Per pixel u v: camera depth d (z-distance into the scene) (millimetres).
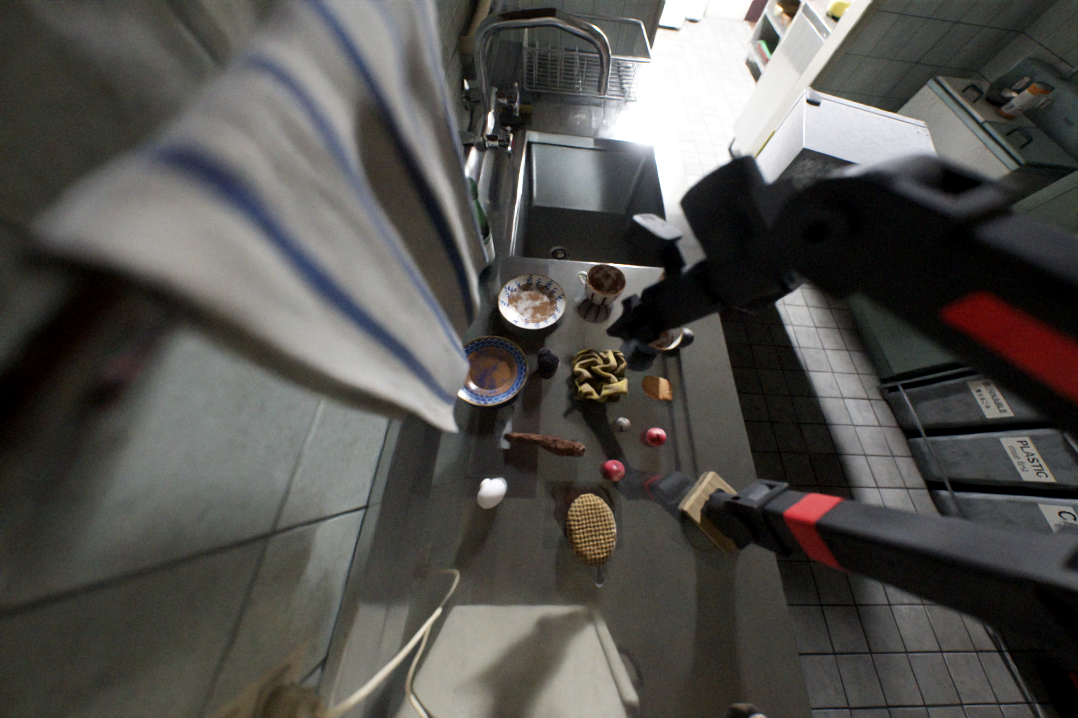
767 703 374
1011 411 1118
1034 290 114
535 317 574
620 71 1004
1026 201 1120
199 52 163
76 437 50
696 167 2225
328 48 99
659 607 405
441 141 195
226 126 70
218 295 66
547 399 514
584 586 408
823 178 155
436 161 194
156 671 161
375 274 131
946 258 131
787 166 978
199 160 66
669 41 3110
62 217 55
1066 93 1211
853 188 146
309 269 96
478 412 494
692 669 381
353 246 115
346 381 113
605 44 481
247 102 75
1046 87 1172
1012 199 1266
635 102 952
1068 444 993
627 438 498
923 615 1142
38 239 52
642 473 476
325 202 99
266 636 228
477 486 448
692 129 2440
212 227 66
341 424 301
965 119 1285
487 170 751
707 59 3009
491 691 356
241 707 211
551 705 356
